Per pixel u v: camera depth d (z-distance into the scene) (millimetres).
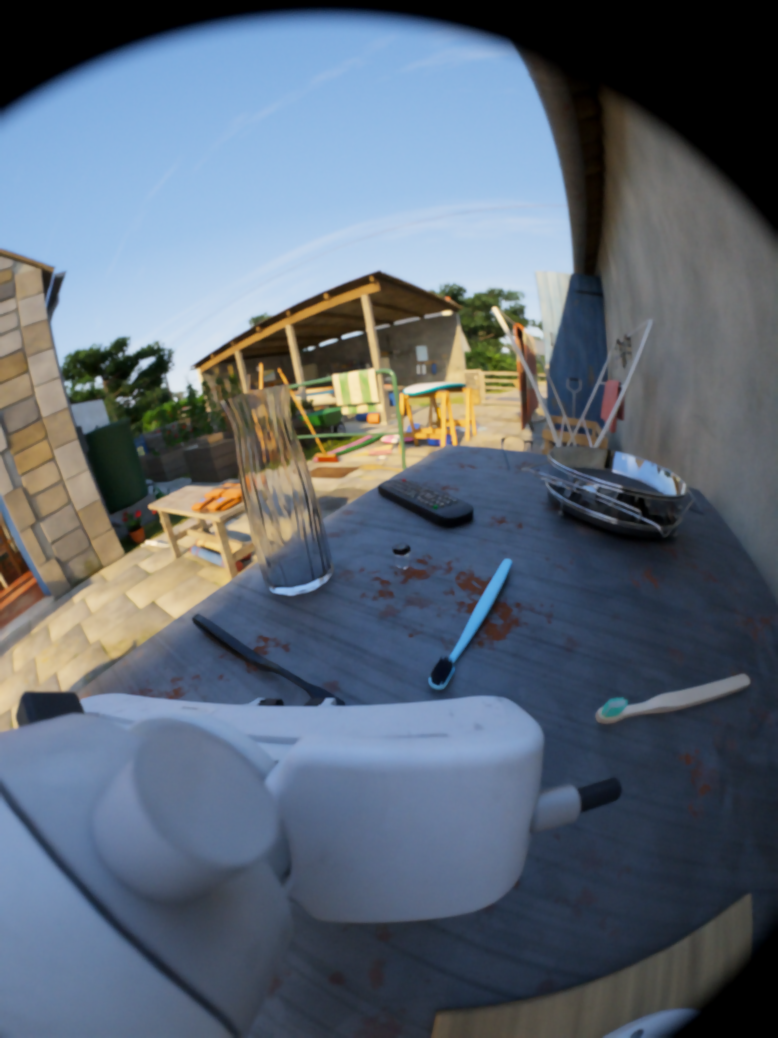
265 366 10414
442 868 51
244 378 7786
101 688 267
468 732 81
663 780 102
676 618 192
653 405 767
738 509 262
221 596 368
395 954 83
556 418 2196
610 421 624
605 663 189
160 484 5550
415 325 8096
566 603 252
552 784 136
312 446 5333
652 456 841
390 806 55
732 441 256
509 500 453
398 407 2618
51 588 2259
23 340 1411
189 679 264
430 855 52
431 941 85
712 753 92
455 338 7624
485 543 362
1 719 1175
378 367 5484
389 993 64
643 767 116
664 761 111
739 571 194
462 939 82
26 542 1998
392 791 55
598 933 53
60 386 1838
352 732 95
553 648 217
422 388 3270
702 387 338
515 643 232
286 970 80
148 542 2761
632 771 118
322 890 55
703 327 235
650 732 131
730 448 268
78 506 2310
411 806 54
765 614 132
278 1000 64
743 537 247
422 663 238
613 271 853
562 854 101
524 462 609
